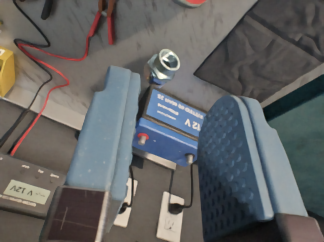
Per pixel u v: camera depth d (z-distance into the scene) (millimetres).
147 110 422
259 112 80
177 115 451
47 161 520
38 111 542
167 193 635
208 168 94
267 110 511
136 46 394
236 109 81
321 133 490
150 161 659
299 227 57
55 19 381
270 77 396
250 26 330
